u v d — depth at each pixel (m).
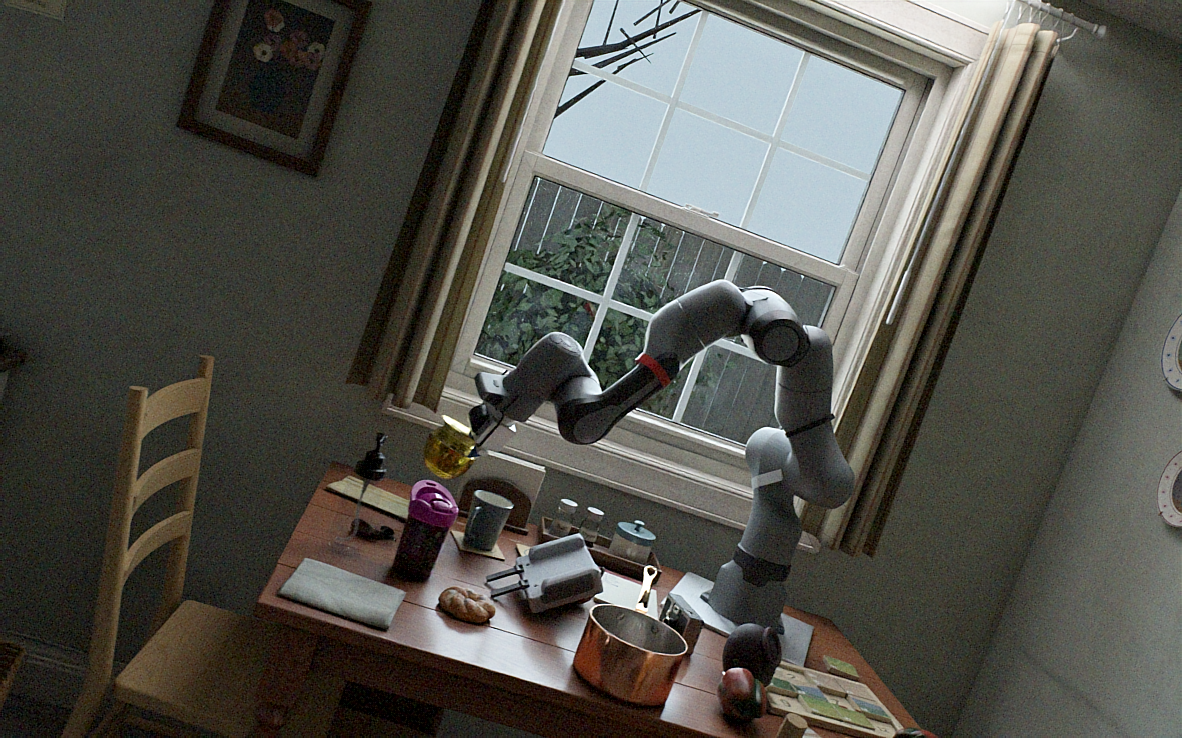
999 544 2.576
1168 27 2.344
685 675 1.815
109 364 2.297
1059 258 2.473
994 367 2.501
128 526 1.715
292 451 2.367
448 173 2.146
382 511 2.087
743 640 1.804
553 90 2.401
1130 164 2.454
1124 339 2.496
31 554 2.347
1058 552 2.477
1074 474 2.514
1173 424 2.246
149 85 2.214
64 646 2.381
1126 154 2.449
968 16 2.361
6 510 2.326
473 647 1.621
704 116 2.457
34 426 2.303
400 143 2.283
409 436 2.388
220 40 2.207
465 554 2.015
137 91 2.214
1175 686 2.012
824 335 2.053
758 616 2.162
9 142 2.205
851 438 2.414
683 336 1.984
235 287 2.298
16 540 2.338
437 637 1.610
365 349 2.275
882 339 2.403
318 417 2.361
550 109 2.408
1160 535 2.178
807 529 2.451
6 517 2.328
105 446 2.325
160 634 1.945
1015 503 2.563
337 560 1.765
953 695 2.629
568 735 1.657
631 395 1.968
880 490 2.344
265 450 2.361
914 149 2.460
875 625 2.578
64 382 2.294
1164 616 2.096
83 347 2.286
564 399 1.994
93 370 2.296
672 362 1.971
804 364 2.039
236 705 1.805
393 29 2.244
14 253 2.241
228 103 2.228
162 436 2.334
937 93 2.445
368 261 2.317
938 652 2.606
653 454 2.520
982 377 2.502
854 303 2.506
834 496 2.081
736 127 2.469
